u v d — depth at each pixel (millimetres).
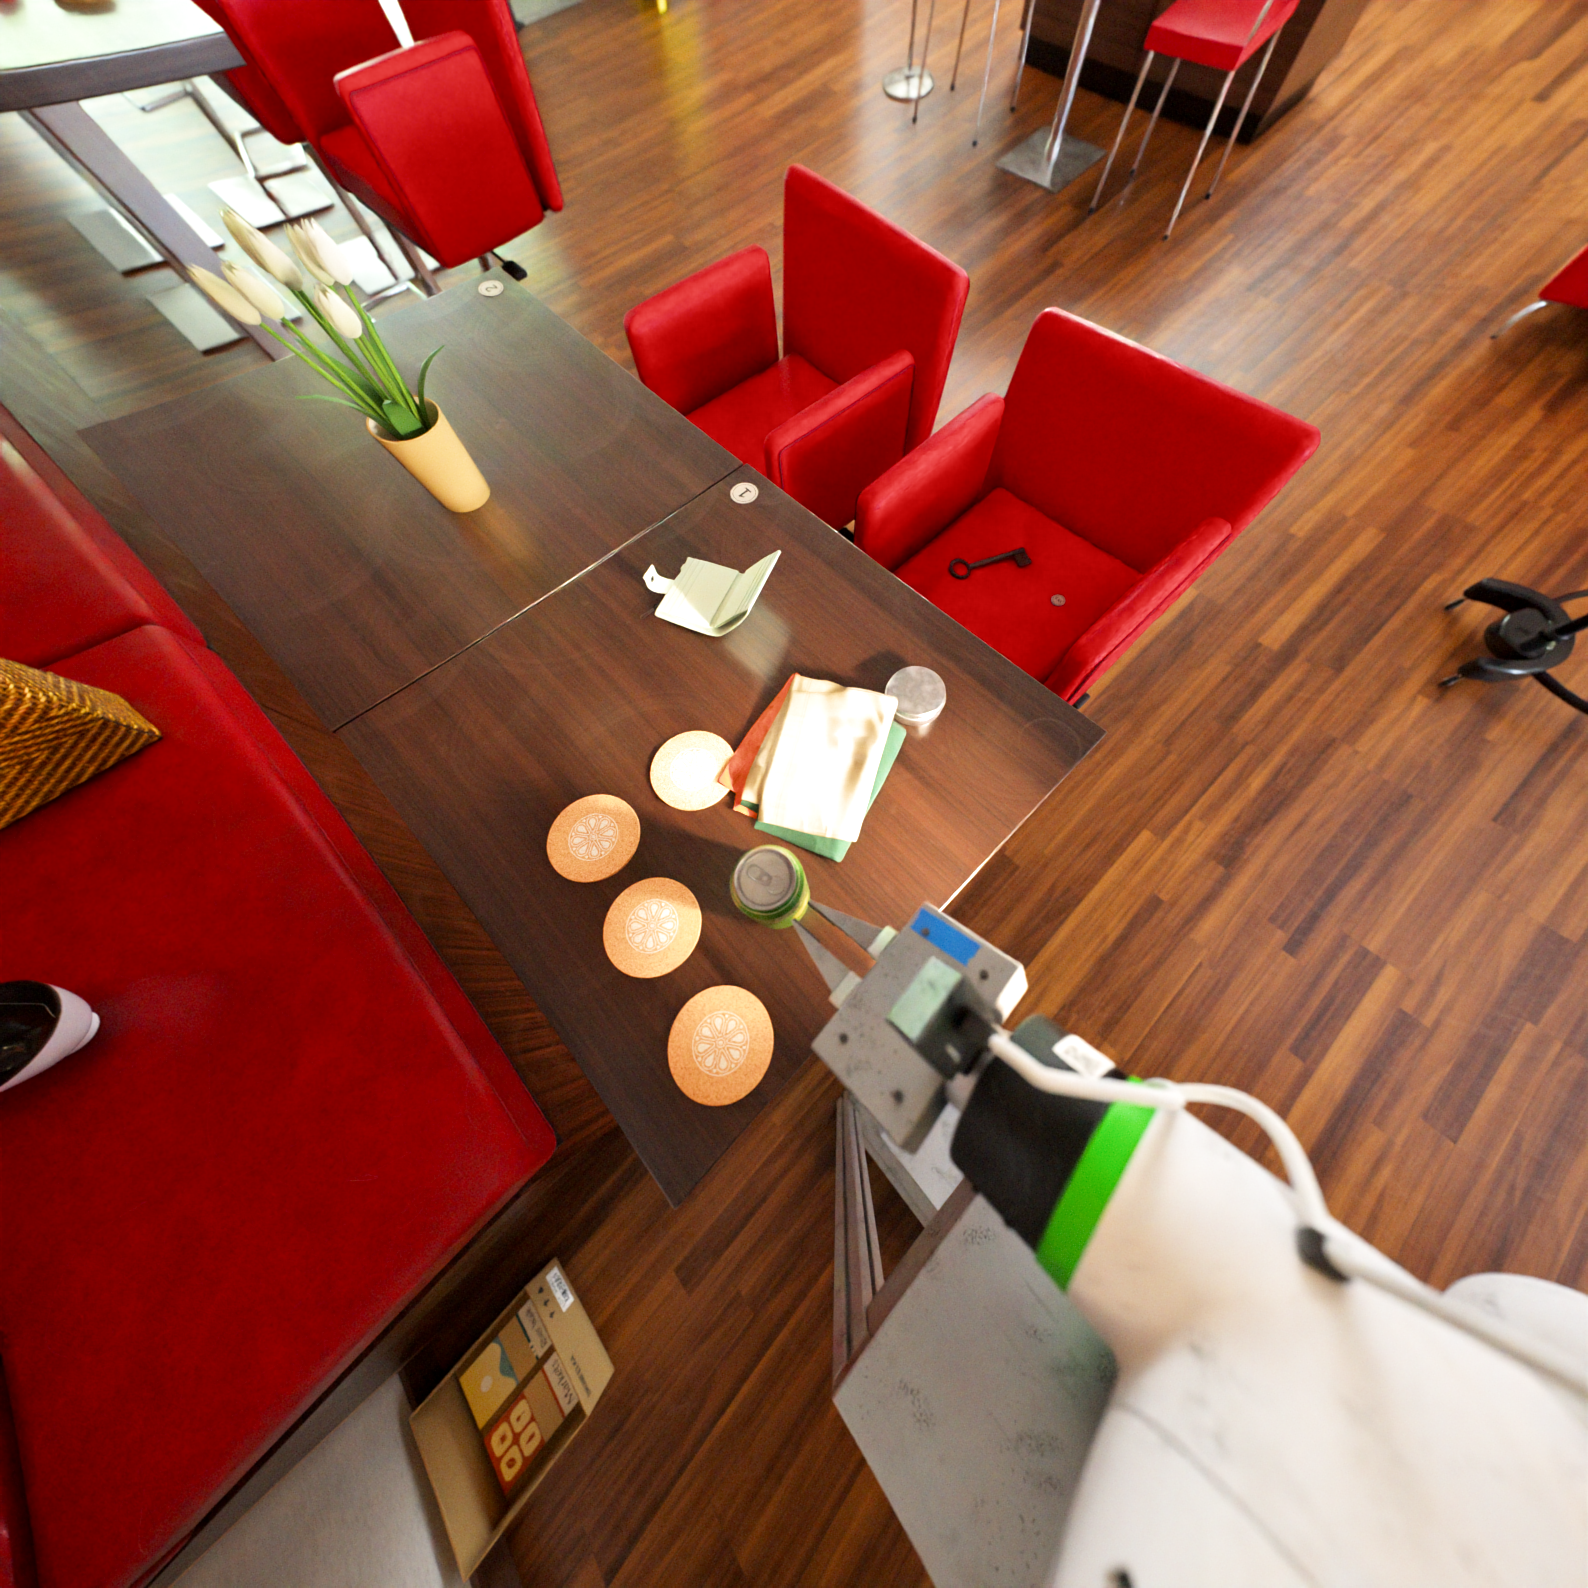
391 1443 1104
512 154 1413
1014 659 871
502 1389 1195
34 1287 729
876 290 975
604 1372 1187
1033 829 1636
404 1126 765
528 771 596
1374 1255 220
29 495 1219
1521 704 1757
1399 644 1850
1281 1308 200
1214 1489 177
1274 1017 1435
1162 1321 211
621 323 2624
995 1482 412
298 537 729
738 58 3471
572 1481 1162
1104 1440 204
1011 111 3184
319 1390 720
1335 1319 197
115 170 1348
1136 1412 201
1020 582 932
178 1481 663
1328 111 3002
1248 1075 1387
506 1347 1216
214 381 2459
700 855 555
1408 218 2667
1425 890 1551
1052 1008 1448
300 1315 702
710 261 2792
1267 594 1944
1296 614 1908
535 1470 1165
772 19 3616
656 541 721
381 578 703
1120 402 822
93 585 1133
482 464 779
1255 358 2400
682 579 677
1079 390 850
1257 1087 1378
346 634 671
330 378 613
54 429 1809
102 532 1263
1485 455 2138
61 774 946
